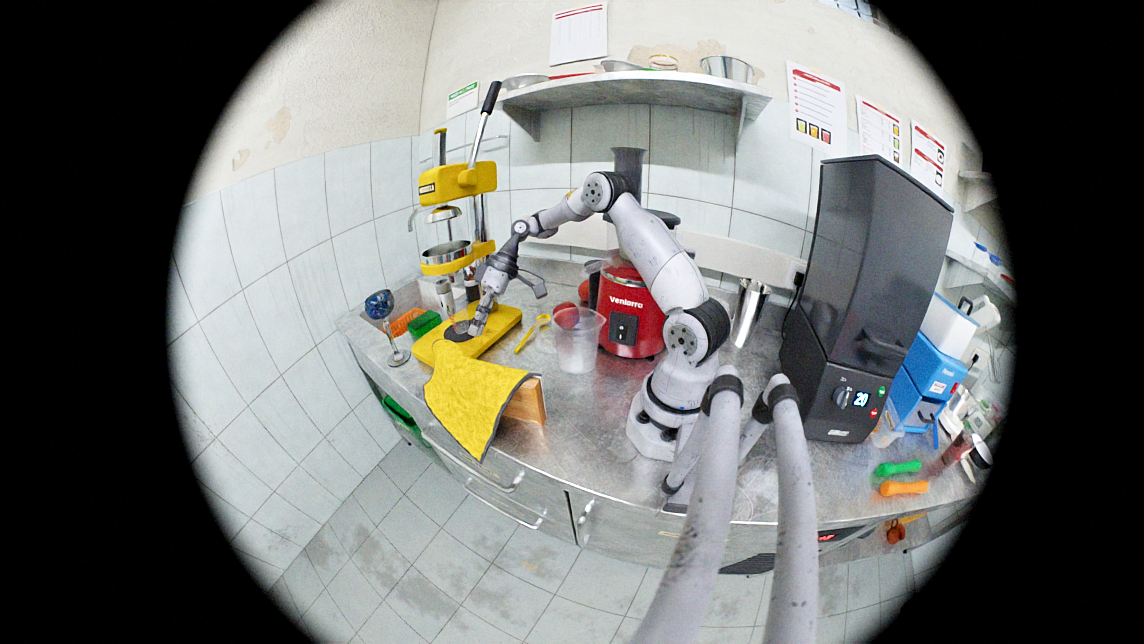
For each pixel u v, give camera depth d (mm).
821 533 247
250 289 300
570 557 792
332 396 757
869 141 284
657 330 579
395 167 851
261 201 255
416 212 779
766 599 430
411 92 688
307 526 385
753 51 326
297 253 503
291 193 382
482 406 406
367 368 773
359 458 881
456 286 970
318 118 332
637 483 358
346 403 841
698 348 306
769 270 644
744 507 290
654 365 604
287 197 370
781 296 693
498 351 636
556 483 374
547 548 825
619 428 455
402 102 681
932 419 185
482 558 725
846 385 310
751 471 347
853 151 342
